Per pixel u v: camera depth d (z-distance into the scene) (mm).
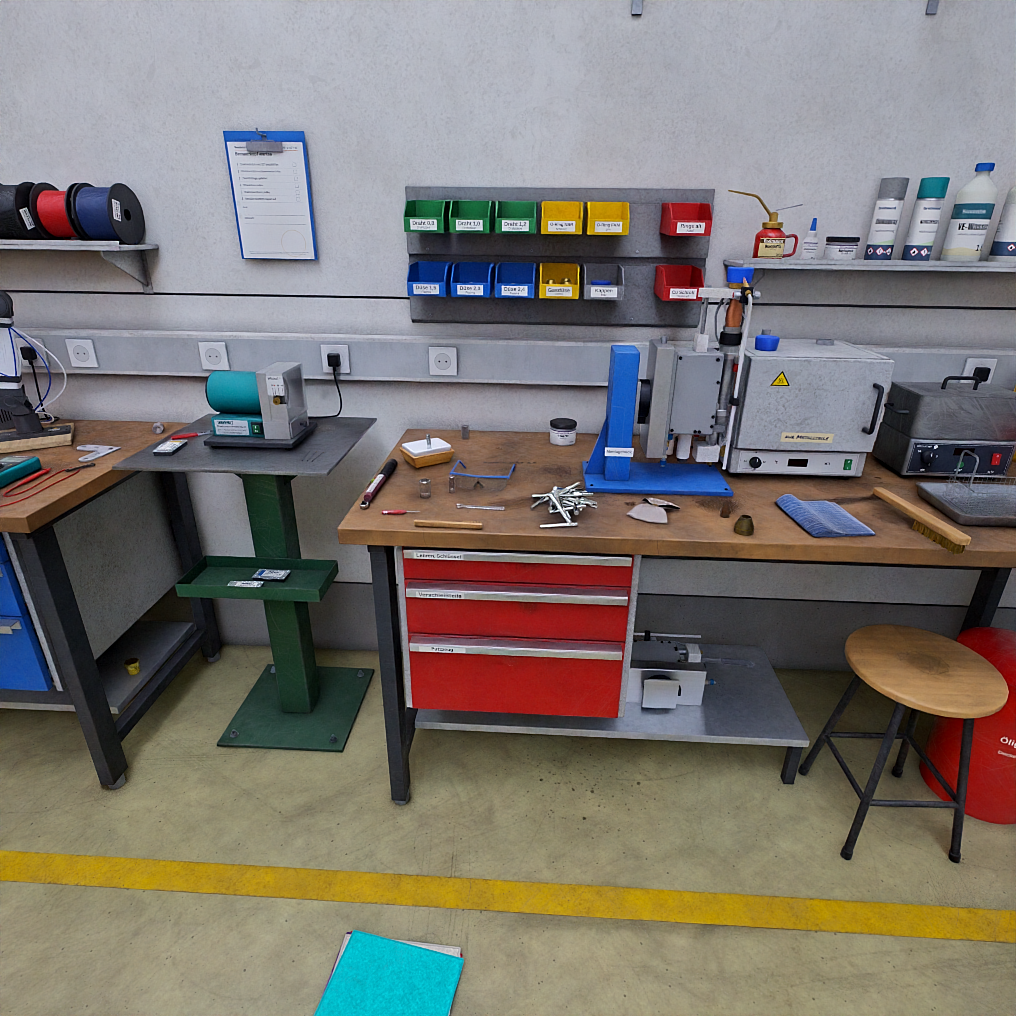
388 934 1471
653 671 1879
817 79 1636
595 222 1634
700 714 1884
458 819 1758
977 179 1619
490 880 1594
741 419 1585
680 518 1439
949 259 1687
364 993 1350
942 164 1696
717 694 1966
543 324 1916
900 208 1649
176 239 1880
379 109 1716
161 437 1940
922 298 1833
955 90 1629
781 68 1630
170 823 1736
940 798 1842
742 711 1898
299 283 1912
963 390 1648
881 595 2232
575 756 1973
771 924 1501
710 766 1942
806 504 1494
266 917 1504
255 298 1937
